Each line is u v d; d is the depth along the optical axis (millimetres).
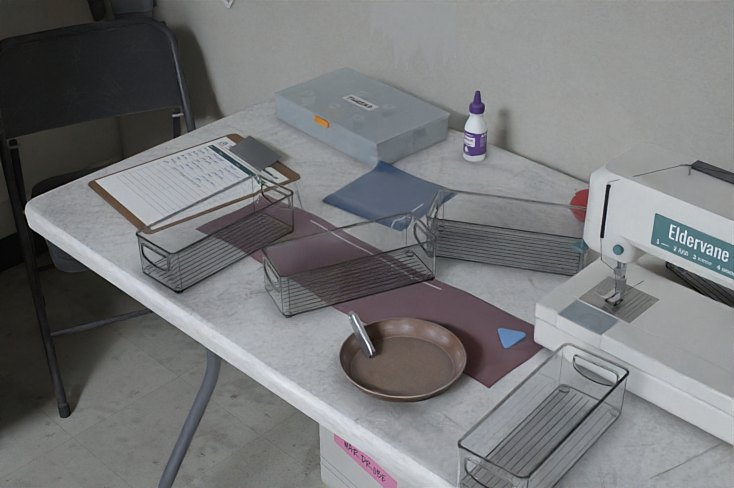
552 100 2039
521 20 2016
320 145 2127
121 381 2690
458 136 2155
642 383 1470
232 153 2094
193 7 2723
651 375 1456
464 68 2163
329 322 1648
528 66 2047
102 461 2455
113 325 2882
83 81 2579
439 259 1789
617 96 1931
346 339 1569
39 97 2542
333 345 1601
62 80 2561
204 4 2686
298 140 2146
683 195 1376
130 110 2618
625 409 1477
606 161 2005
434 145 2124
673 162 1449
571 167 2070
